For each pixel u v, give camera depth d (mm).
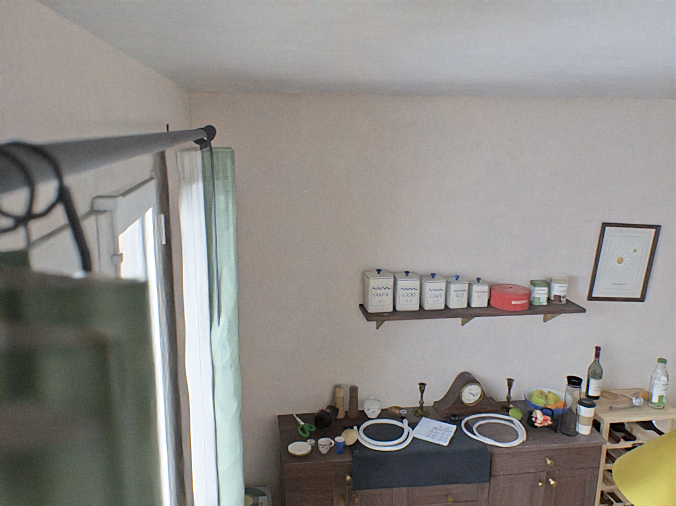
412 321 2985
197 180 1509
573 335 3137
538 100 2808
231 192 1571
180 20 810
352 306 2920
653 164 2970
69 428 139
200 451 1663
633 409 3007
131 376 261
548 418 2835
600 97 2814
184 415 2074
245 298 2832
